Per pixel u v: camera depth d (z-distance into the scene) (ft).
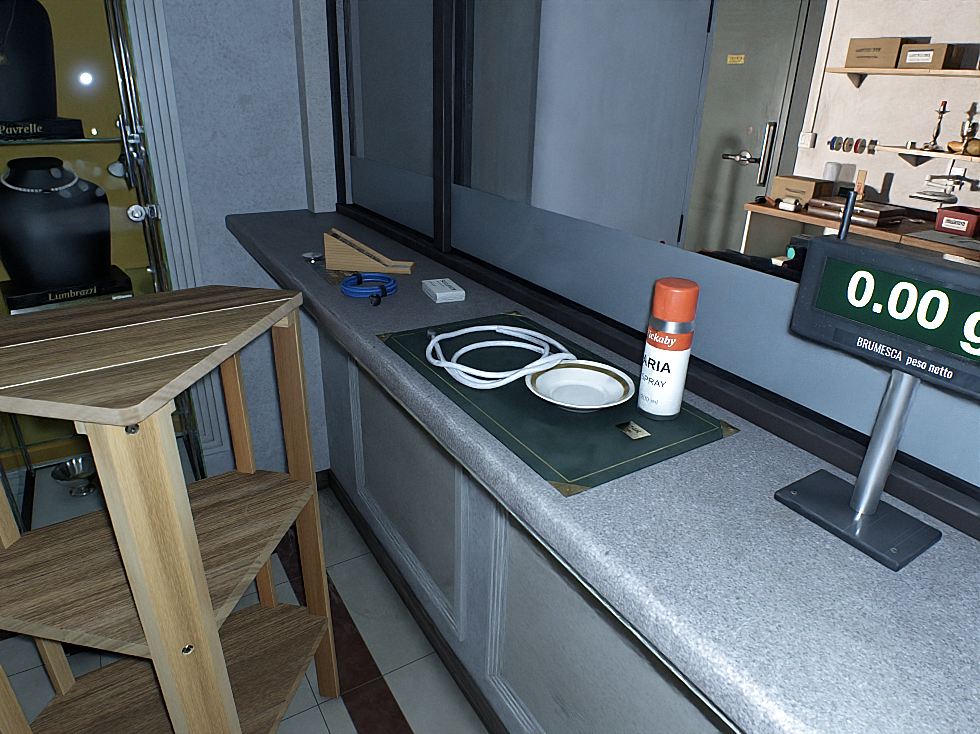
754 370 2.495
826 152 11.385
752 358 2.492
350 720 4.643
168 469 2.454
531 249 3.655
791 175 11.148
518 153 3.716
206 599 2.805
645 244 2.873
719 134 13.273
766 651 1.372
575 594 3.249
